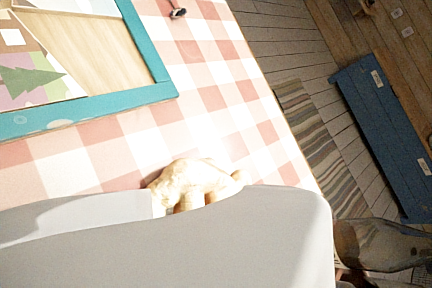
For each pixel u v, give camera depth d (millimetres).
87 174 187
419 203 1944
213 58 315
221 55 327
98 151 197
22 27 187
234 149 283
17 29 184
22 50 181
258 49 1723
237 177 245
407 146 1887
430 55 1908
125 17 245
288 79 1800
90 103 197
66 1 214
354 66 1999
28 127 167
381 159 2059
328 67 2315
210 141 267
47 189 169
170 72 267
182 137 248
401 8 1954
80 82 203
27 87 175
